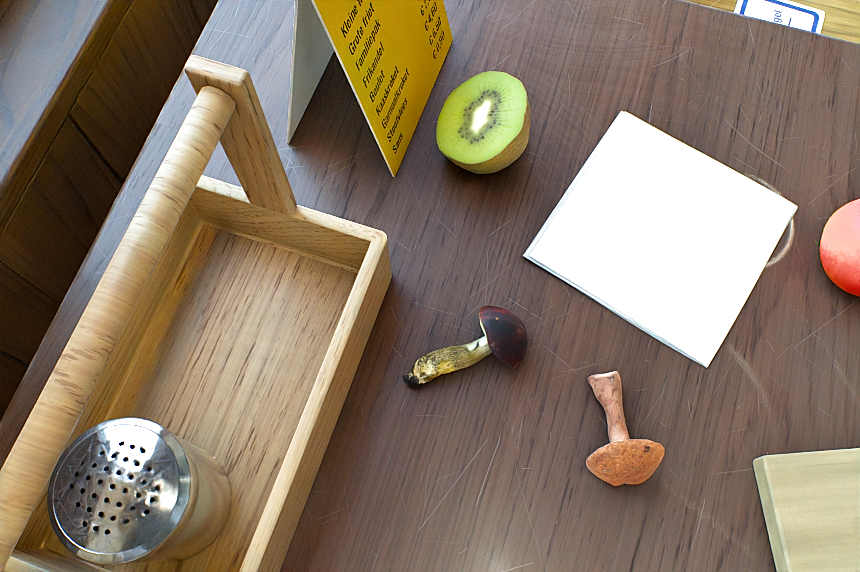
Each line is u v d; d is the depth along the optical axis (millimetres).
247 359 400
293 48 359
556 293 420
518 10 489
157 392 393
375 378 403
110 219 436
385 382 403
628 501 381
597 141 454
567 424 395
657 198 439
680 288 420
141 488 299
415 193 442
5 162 428
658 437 393
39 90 445
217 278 416
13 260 449
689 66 474
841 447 391
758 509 380
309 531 376
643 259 426
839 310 417
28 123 438
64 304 418
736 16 487
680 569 370
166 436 311
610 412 380
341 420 395
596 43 480
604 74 471
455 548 373
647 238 430
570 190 442
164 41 540
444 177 446
